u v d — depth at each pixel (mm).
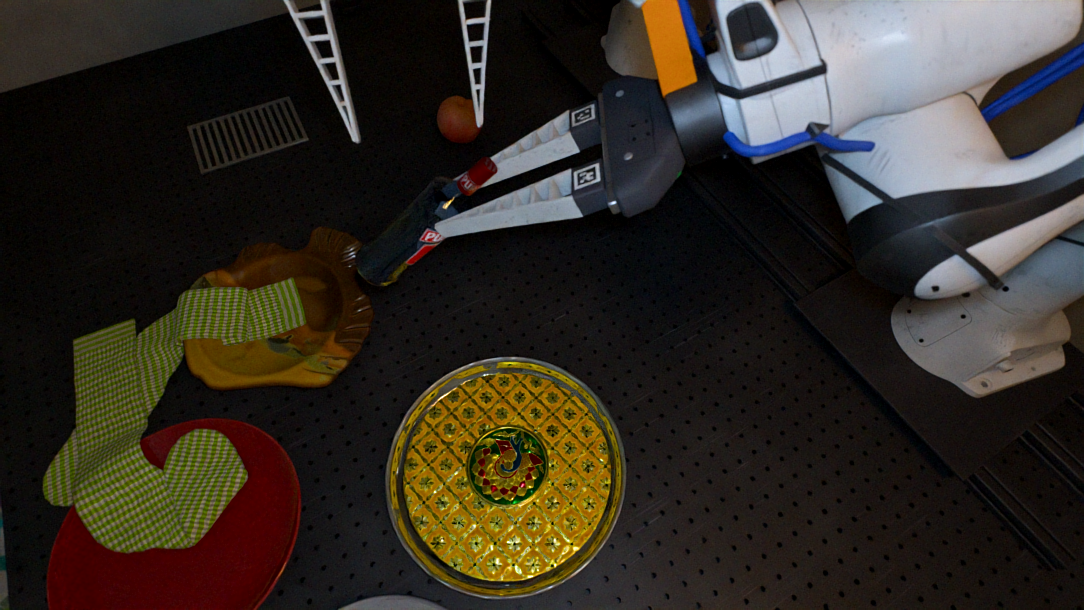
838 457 732
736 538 677
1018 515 668
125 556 646
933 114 349
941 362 743
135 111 1065
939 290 351
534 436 739
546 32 1173
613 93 407
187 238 905
